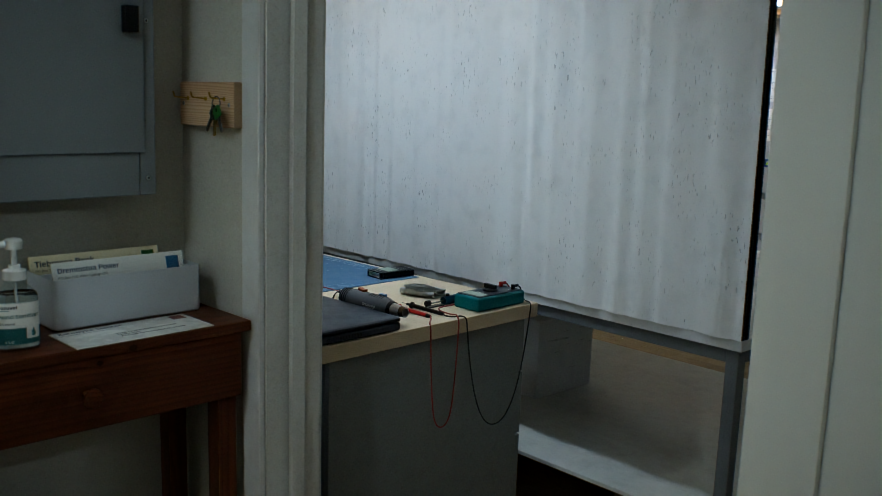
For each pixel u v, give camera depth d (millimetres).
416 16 2737
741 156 2006
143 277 1561
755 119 1973
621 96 2222
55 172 1475
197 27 1665
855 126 720
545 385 3145
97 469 1708
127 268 1578
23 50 1407
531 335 3105
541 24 2387
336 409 1874
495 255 2594
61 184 1485
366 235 3007
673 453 2665
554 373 3169
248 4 1520
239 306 1653
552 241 2425
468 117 2616
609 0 2223
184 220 1765
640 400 3140
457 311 2145
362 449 1942
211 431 1631
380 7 2852
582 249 2348
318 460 1727
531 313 2257
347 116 3023
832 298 743
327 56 3075
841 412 754
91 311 1503
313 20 1576
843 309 745
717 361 4486
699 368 3547
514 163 2496
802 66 742
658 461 2602
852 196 731
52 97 1450
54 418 1374
